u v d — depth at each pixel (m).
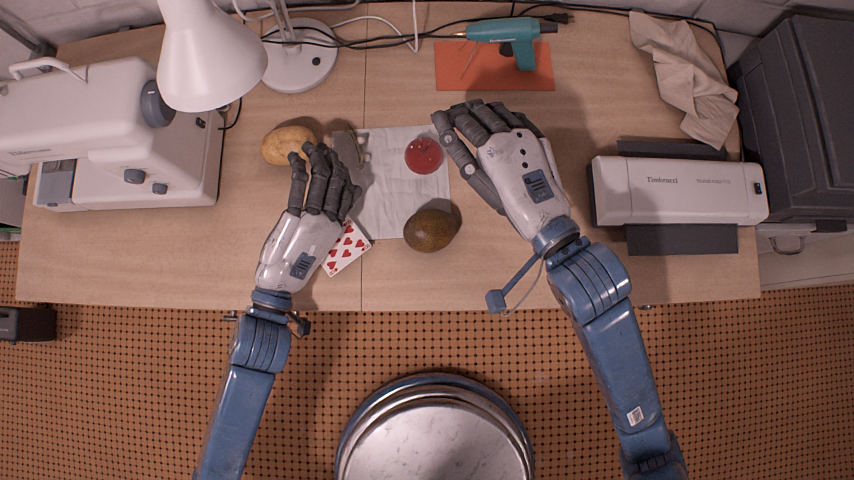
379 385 1.464
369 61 0.856
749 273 0.780
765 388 1.434
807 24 0.655
